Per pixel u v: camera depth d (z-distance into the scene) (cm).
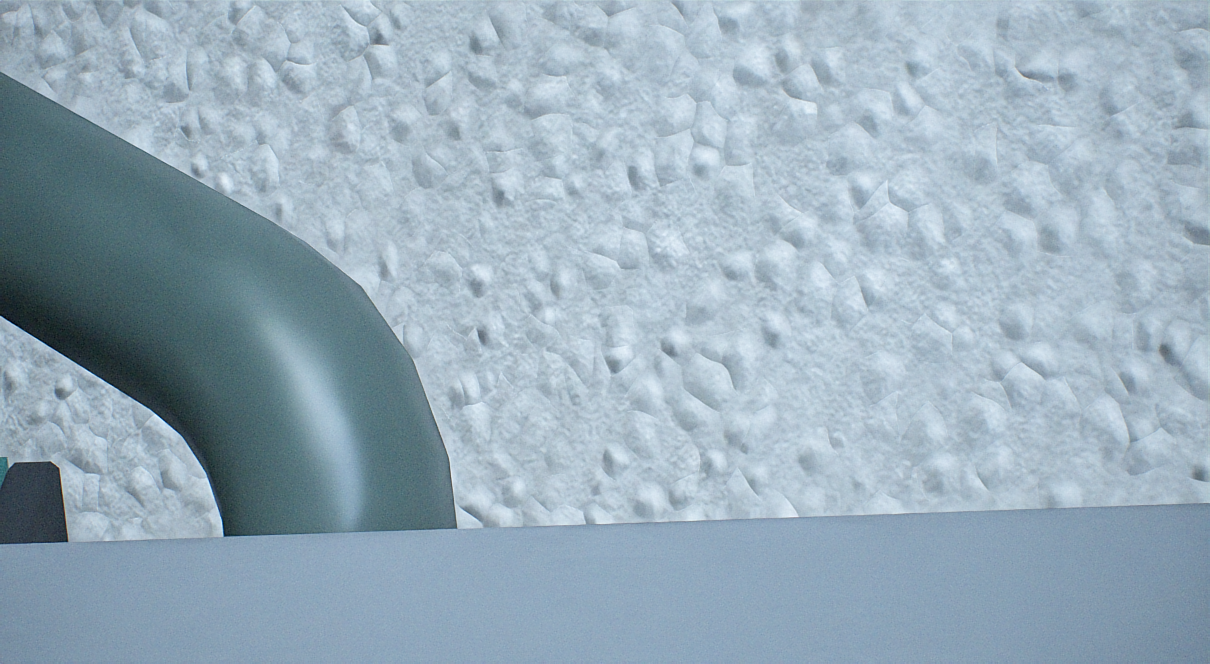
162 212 25.0
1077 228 32.2
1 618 6.8
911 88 33.5
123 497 40.0
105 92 40.8
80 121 26.4
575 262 36.0
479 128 37.0
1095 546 6.9
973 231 32.9
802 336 34.0
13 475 12.3
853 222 33.8
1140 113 31.8
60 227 25.3
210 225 24.8
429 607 6.8
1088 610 6.7
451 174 37.2
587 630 6.7
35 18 41.7
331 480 23.6
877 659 6.5
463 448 36.7
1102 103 32.1
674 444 34.9
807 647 6.6
